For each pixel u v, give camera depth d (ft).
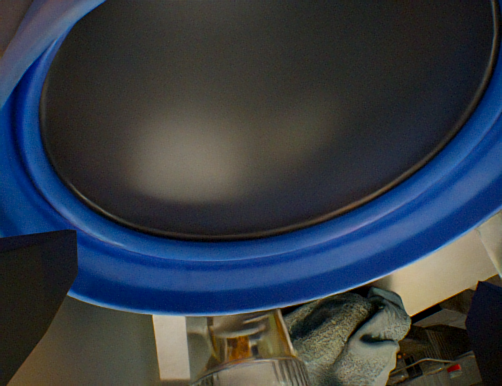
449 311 3.130
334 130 0.620
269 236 0.802
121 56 0.478
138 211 0.684
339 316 1.003
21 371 0.653
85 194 0.634
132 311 0.686
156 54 0.482
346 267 0.797
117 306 0.669
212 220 0.737
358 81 0.562
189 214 0.712
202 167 0.626
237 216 0.741
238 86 0.529
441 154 0.708
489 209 0.679
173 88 0.517
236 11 0.462
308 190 0.722
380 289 1.094
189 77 0.509
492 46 0.575
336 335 0.992
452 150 0.692
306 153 0.645
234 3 0.455
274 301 0.781
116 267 0.691
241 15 0.466
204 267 0.776
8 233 0.512
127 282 0.703
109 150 0.575
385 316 1.016
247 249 0.788
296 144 0.624
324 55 0.522
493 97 0.616
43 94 0.497
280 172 0.667
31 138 0.501
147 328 0.814
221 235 0.782
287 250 0.795
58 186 0.582
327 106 0.581
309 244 0.795
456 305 3.243
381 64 0.551
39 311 0.297
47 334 0.686
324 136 0.624
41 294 0.296
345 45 0.518
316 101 0.570
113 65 0.484
